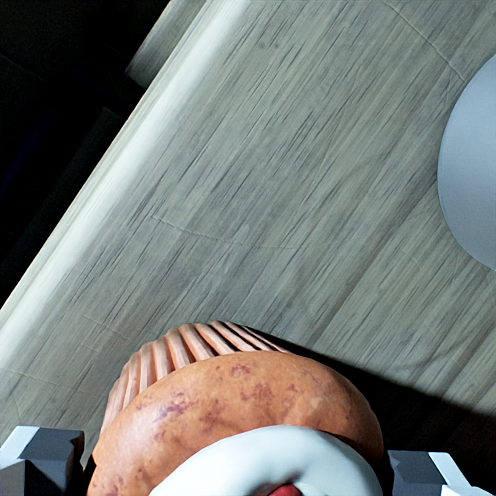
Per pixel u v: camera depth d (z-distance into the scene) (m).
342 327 0.197
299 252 0.185
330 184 0.181
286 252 0.184
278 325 0.191
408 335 0.206
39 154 0.864
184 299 0.180
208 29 0.162
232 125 0.168
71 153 0.454
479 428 0.227
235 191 0.174
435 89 0.182
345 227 0.187
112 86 0.864
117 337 0.177
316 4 0.165
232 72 0.164
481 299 0.209
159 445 0.133
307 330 0.194
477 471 0.233
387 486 0.151
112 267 0.171
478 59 0.182
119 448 0.134
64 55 0.835
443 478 0.138
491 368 0.220
